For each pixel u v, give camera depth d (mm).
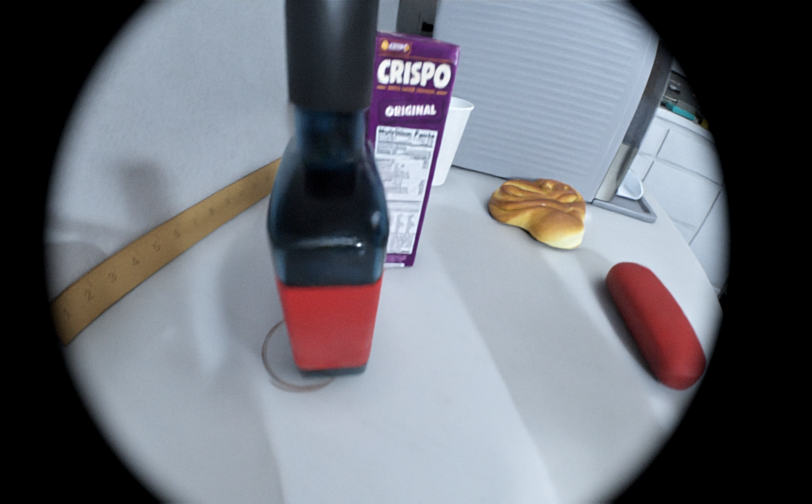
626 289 288
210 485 154
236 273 294
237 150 359
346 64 123
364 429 194
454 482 172
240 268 301
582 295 320
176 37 236
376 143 237
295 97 133
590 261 373
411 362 238
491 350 254
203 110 294
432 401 214
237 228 352
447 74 211
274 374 217
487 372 237
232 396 200
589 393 226
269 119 394
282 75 388
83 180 203
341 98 132
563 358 252
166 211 290
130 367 202
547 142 481
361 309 159
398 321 269
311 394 209
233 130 342
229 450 172
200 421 183
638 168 1387
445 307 288
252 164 392
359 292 148
